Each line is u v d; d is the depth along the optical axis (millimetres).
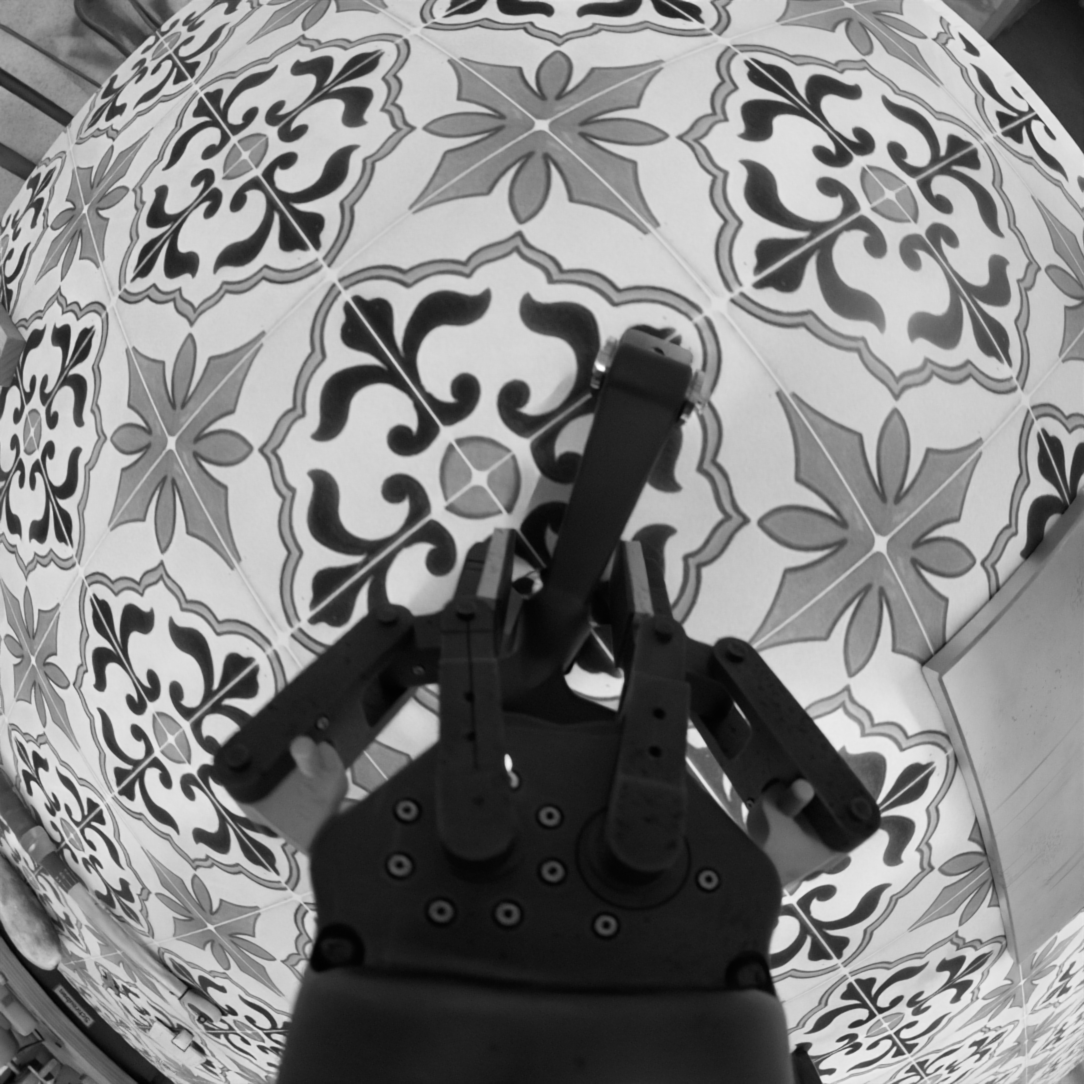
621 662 134
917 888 163
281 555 183
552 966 54
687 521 165
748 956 56
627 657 126
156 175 179
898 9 123
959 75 124
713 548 164
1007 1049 158
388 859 66
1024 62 650
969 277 141
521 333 166
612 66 151
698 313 158
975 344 144
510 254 164
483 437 170
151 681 199
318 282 173
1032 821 140
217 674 193
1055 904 138
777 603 163
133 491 192
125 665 201
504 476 171
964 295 142
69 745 217
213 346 181
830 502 158
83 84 358
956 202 137
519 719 94
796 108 143
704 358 159
